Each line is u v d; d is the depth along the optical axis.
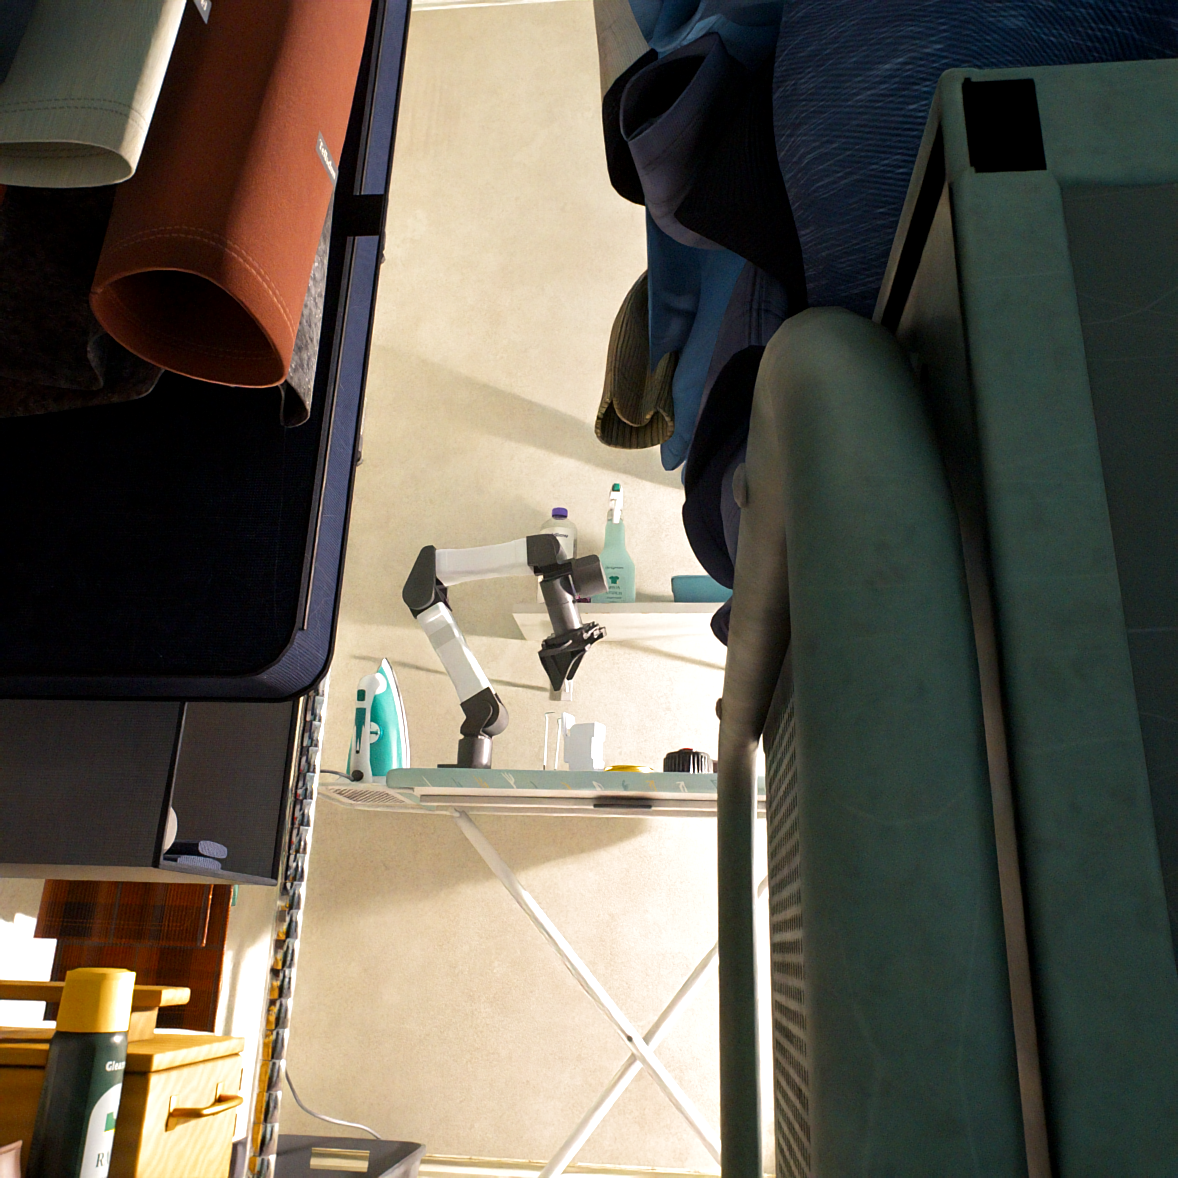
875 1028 0.101
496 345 2.447
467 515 2.308
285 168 0.504
